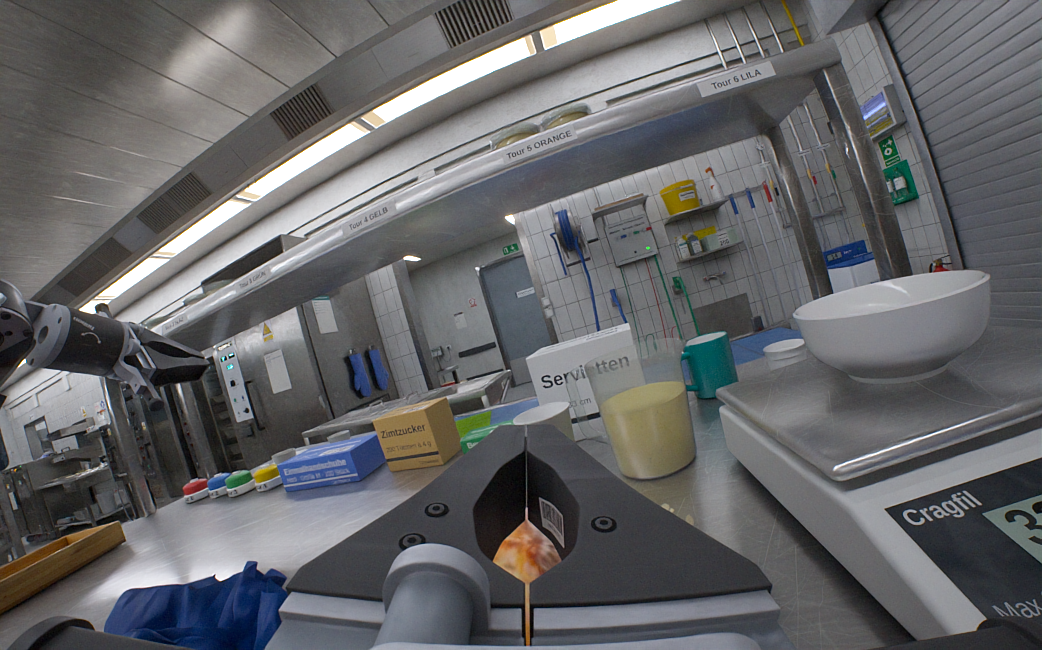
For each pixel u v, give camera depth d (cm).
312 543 46.1
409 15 217.0
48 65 151.7
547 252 307.2
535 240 308.7
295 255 63.0
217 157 273.1
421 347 339.3
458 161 318.7
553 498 10.1
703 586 5.5
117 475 366.3
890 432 18.1
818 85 44.4
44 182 220.7
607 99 282.6
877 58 194.3
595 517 7.7
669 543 6.7
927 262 208.6
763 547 23.3
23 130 177.6
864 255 213.5
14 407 583.4
